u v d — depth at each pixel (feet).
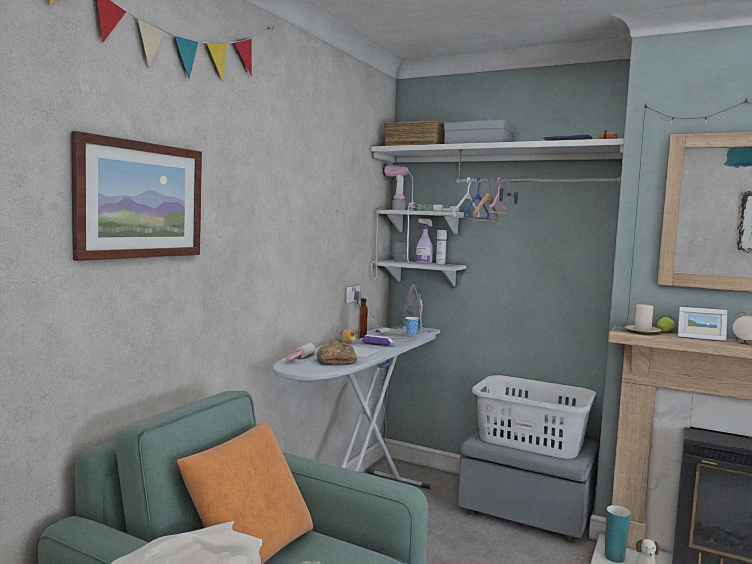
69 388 5.840
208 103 7.186
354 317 10.868
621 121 9.767
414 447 12.029
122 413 6.431
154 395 6.809
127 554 5.031
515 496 9.481
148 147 6.326
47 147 5.440
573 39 9.626
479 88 10.833
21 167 5.244
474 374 11.342
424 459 11.943
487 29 9.277
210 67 7.167
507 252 10.843
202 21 6.992
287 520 6.058
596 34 9.337
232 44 7.469
